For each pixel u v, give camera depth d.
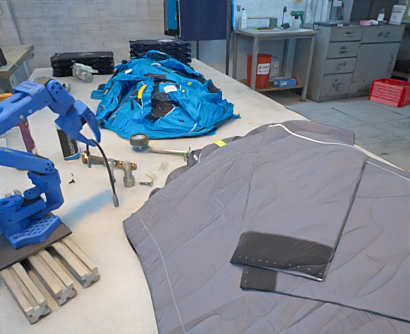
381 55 3.693
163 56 1.449
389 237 0.371
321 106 3.572
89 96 1.477
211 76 1.853
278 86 3.548
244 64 3.917
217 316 0.386
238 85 1.665
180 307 0.427
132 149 0.964
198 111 1.079
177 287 0.450
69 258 0.521
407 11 4.413
